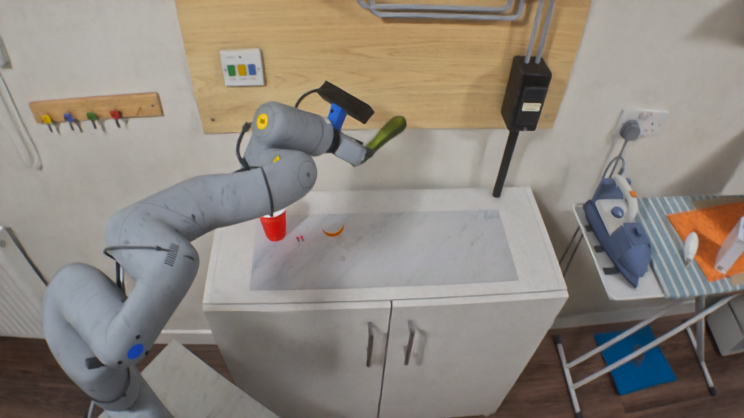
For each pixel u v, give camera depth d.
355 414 1.593
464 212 1.300
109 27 0.964
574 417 1.759
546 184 1.400
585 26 1.036
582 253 1.663
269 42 1.017
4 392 1.697
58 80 1.040
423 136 1.246
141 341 0.598
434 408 1.600
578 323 2.013
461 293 1.131
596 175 1.385
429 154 1.291
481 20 1.008
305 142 0.849
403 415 1.629
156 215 0.640
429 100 1.152
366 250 1.206
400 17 0.960
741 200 1.358
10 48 0.962
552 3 0.946
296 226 1.249
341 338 1.195
